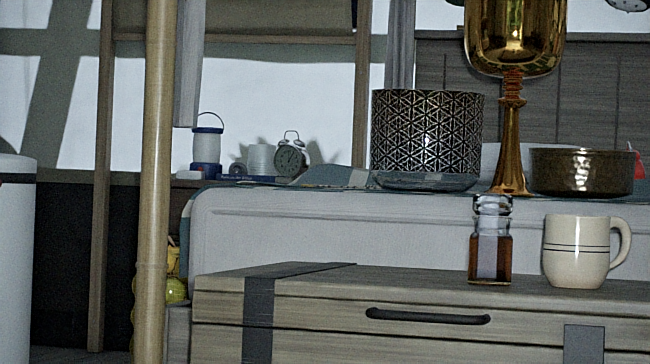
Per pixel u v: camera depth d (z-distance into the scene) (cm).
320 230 261.7
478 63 264.2
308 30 471.4
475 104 271.3
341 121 474.5
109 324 494.7
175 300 366.8
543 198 274.0
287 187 286.5
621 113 442.9
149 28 263.6
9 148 502.5
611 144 443.5
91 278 488.8
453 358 190.5
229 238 265.7
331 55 475.3
